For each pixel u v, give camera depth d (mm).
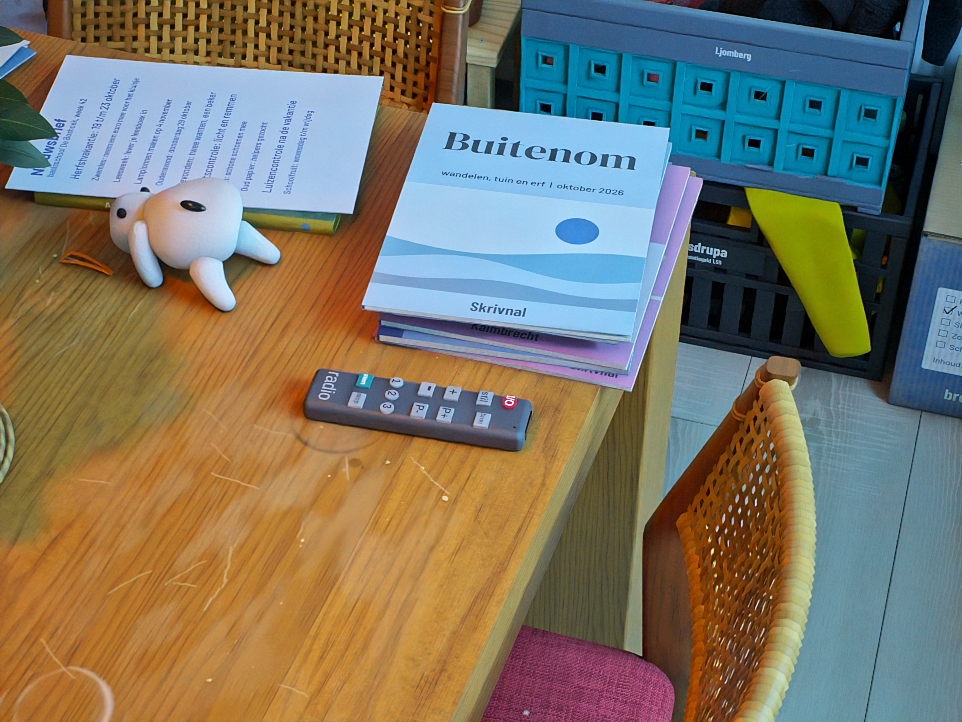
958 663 2280
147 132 1718
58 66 1827
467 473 1426
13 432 1444
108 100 1754
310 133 1720
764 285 2603
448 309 1500
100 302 1567
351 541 1373
